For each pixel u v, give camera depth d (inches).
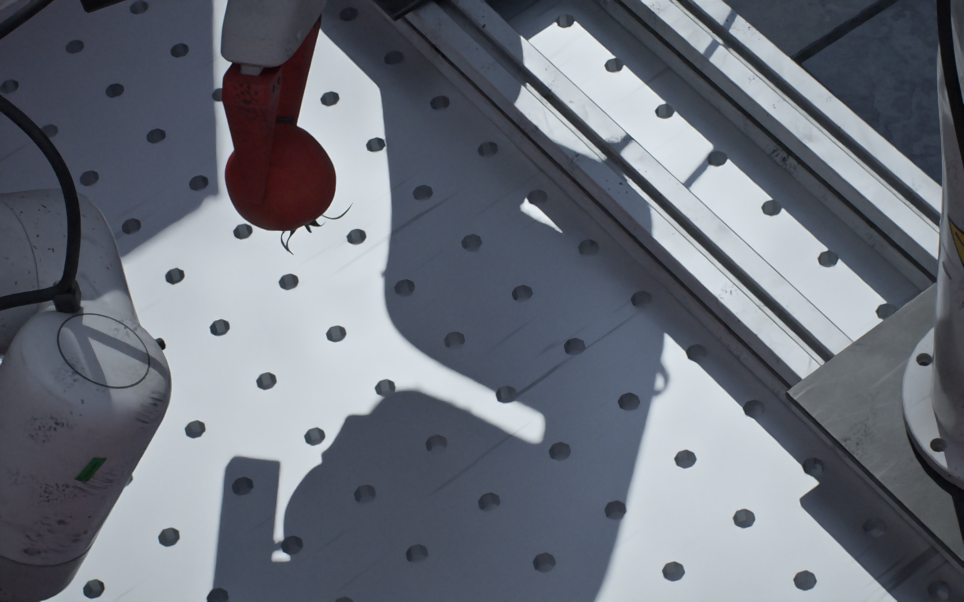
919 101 97.94
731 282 56.39
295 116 55.27
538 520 55.13
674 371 57.07
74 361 42.75
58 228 44.76
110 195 62.01
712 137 61.00
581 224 59.86
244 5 51.02
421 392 57.49
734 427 56.00
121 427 42.72
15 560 44.57
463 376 57.63
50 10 66.00
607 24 63.55
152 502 56.53
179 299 59.85
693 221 57.53
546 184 60.70
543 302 58.62
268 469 56.71
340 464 56.57
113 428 42.65
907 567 53.44
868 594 53.16
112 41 65.09
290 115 55.25
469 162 61.37
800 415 55.77
